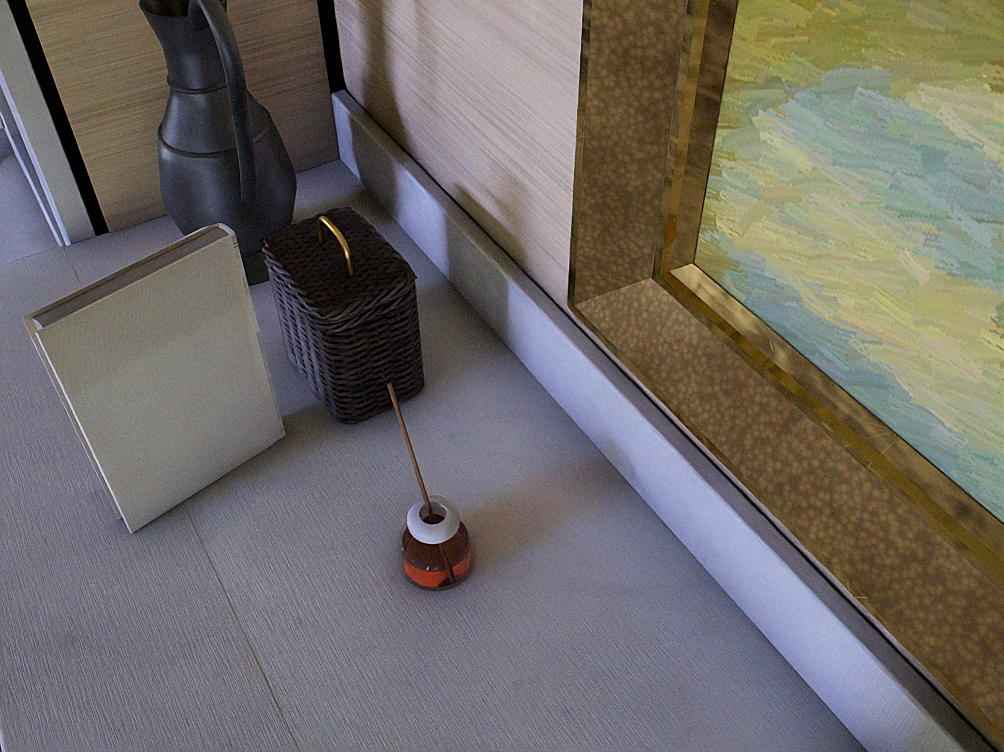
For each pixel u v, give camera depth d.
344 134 0.927
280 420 0.697
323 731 0.554
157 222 0.896
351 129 0.904
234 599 0.615
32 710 0.564
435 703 0.565
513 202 0.704
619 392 0.641
